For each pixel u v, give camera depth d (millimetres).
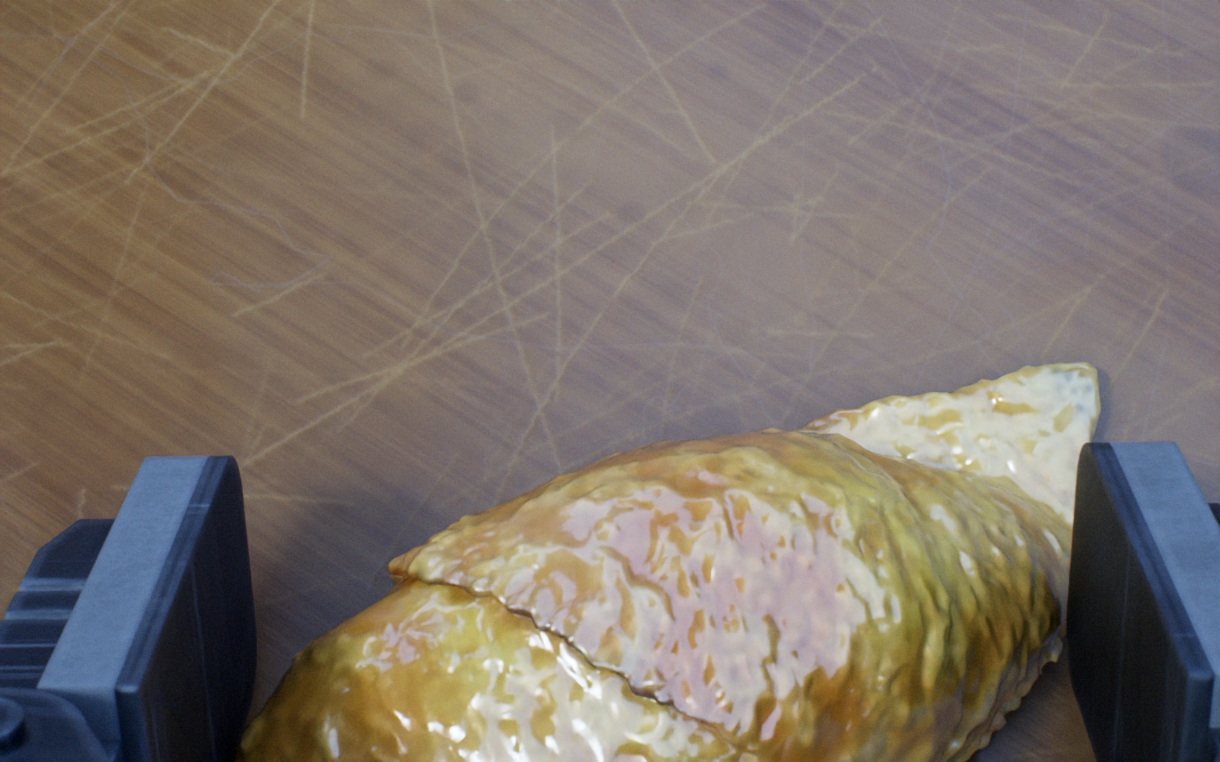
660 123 204
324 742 159
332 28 209
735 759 156
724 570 159
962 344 195
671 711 155
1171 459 166
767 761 156
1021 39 206
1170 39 205
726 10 208
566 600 158
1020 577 175
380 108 205
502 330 197
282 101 206
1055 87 204
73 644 145
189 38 209
